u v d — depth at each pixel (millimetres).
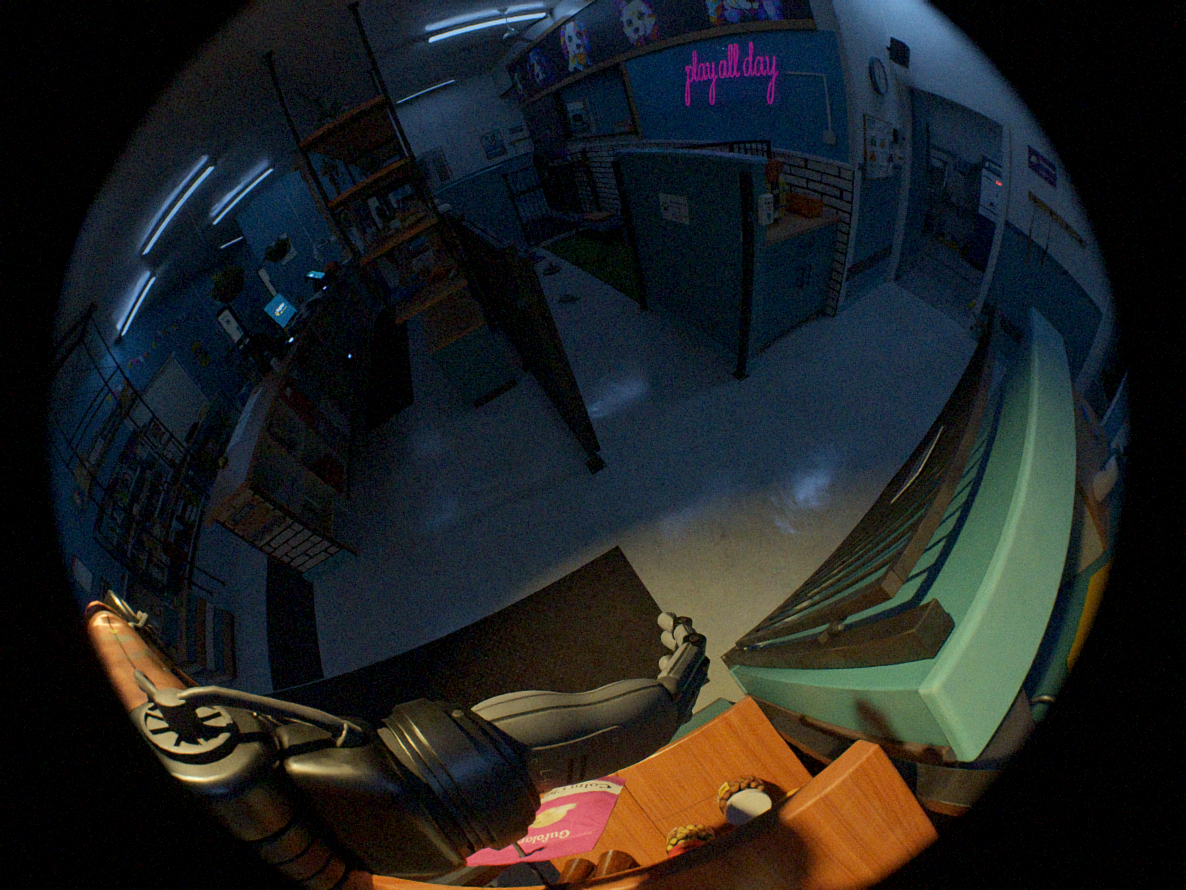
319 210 988
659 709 100
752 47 1026
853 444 1448
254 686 1092
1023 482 126
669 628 170
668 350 2237
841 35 489
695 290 1934
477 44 1834
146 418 1986
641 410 1960
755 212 1180
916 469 559
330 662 1276
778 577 1192
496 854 78
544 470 1854
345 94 1357
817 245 1597
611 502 1635
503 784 55
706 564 1325
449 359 1993
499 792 51
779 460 1532
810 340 1989
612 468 1759
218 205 2048
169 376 2729
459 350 1990
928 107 845
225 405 4385
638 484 1662
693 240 1667
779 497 1415
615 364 2270
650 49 1627
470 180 3283
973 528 220
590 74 2421
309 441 1939
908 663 157
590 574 1423
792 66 962
